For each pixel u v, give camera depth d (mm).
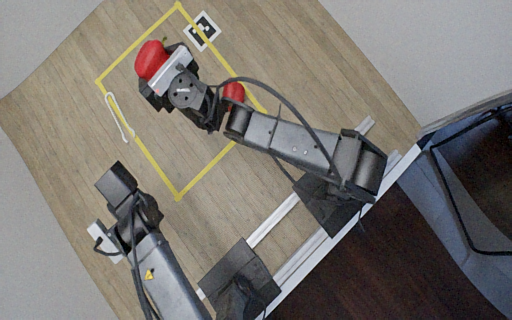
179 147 935
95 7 988
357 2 813
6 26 823
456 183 1731
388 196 1732
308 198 876
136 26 978
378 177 476
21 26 842
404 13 684
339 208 872
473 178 1731
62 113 954
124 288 895
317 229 892
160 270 456
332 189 680
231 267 861
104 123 947
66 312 704
